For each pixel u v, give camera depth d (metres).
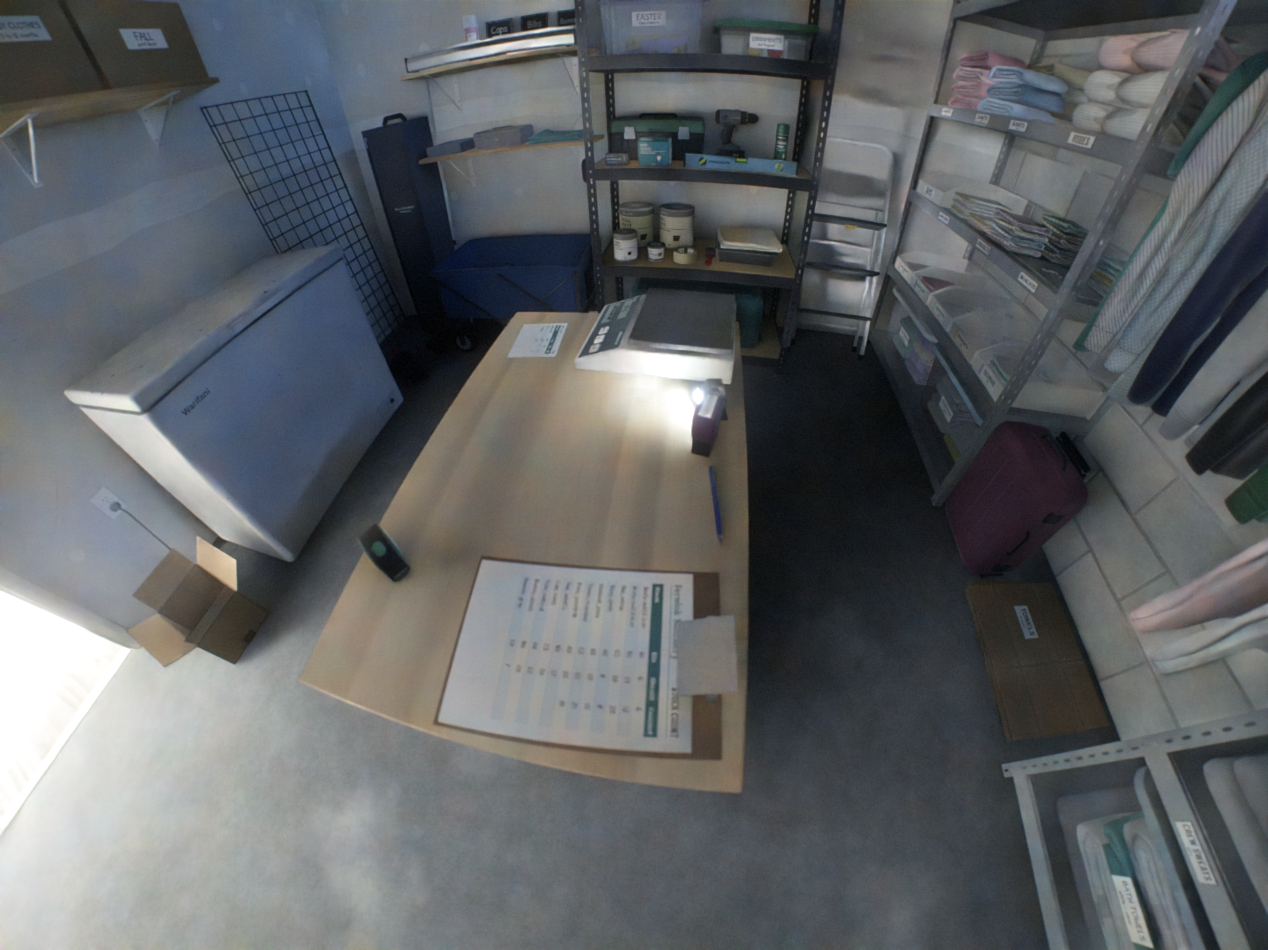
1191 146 0.425
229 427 0.998
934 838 0.718
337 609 0.478
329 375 1.416
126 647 0.976
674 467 0.655
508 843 0.773
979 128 1.404
